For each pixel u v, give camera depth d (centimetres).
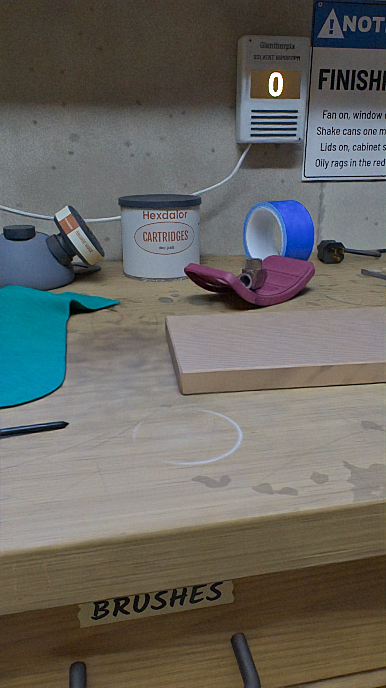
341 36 78.2
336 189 86.4
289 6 75.9
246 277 60.4
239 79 75.7
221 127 79.6
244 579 29.1
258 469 28.9
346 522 26.5
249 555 26.0
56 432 32.8
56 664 28.5
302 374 38.1
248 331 44.7
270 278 63.4
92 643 28.5
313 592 30.5
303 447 31.0
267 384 38.1
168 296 62.5
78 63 73.0
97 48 72.9
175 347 41.3
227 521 25.1
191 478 28.2
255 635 30.7
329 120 82.0
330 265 78.6
